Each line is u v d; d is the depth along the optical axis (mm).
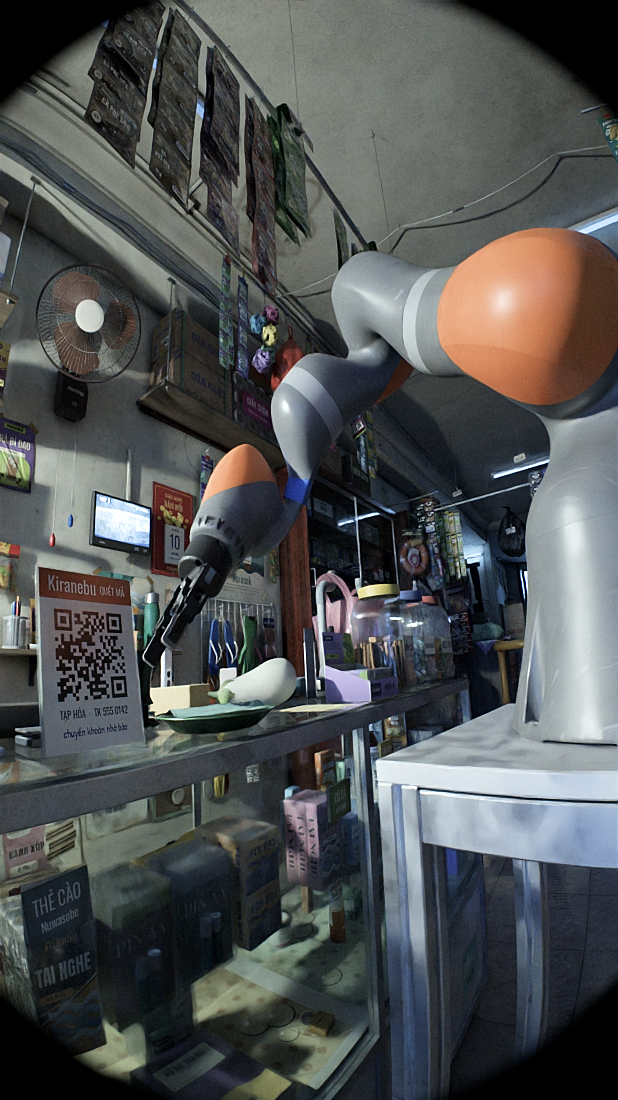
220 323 2074
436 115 1717
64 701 373
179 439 2321
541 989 501
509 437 4714
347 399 743
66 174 1639
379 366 772
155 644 589
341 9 1322
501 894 1846
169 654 934
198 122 1696
